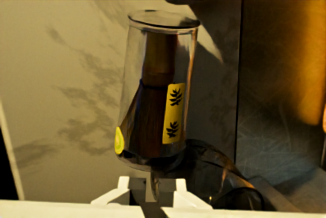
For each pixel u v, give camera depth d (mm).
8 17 323
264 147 522
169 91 344
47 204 187
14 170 380
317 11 470
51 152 388
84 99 381
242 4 420
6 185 1486
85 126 393
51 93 364
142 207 185
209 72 435
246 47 444
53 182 402
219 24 416
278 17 447
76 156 402
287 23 456
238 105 473
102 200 208
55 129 380
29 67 346
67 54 357
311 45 487
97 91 384
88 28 356
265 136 514
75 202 423
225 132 480
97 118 396
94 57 369
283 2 442
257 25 439
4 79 341
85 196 426
